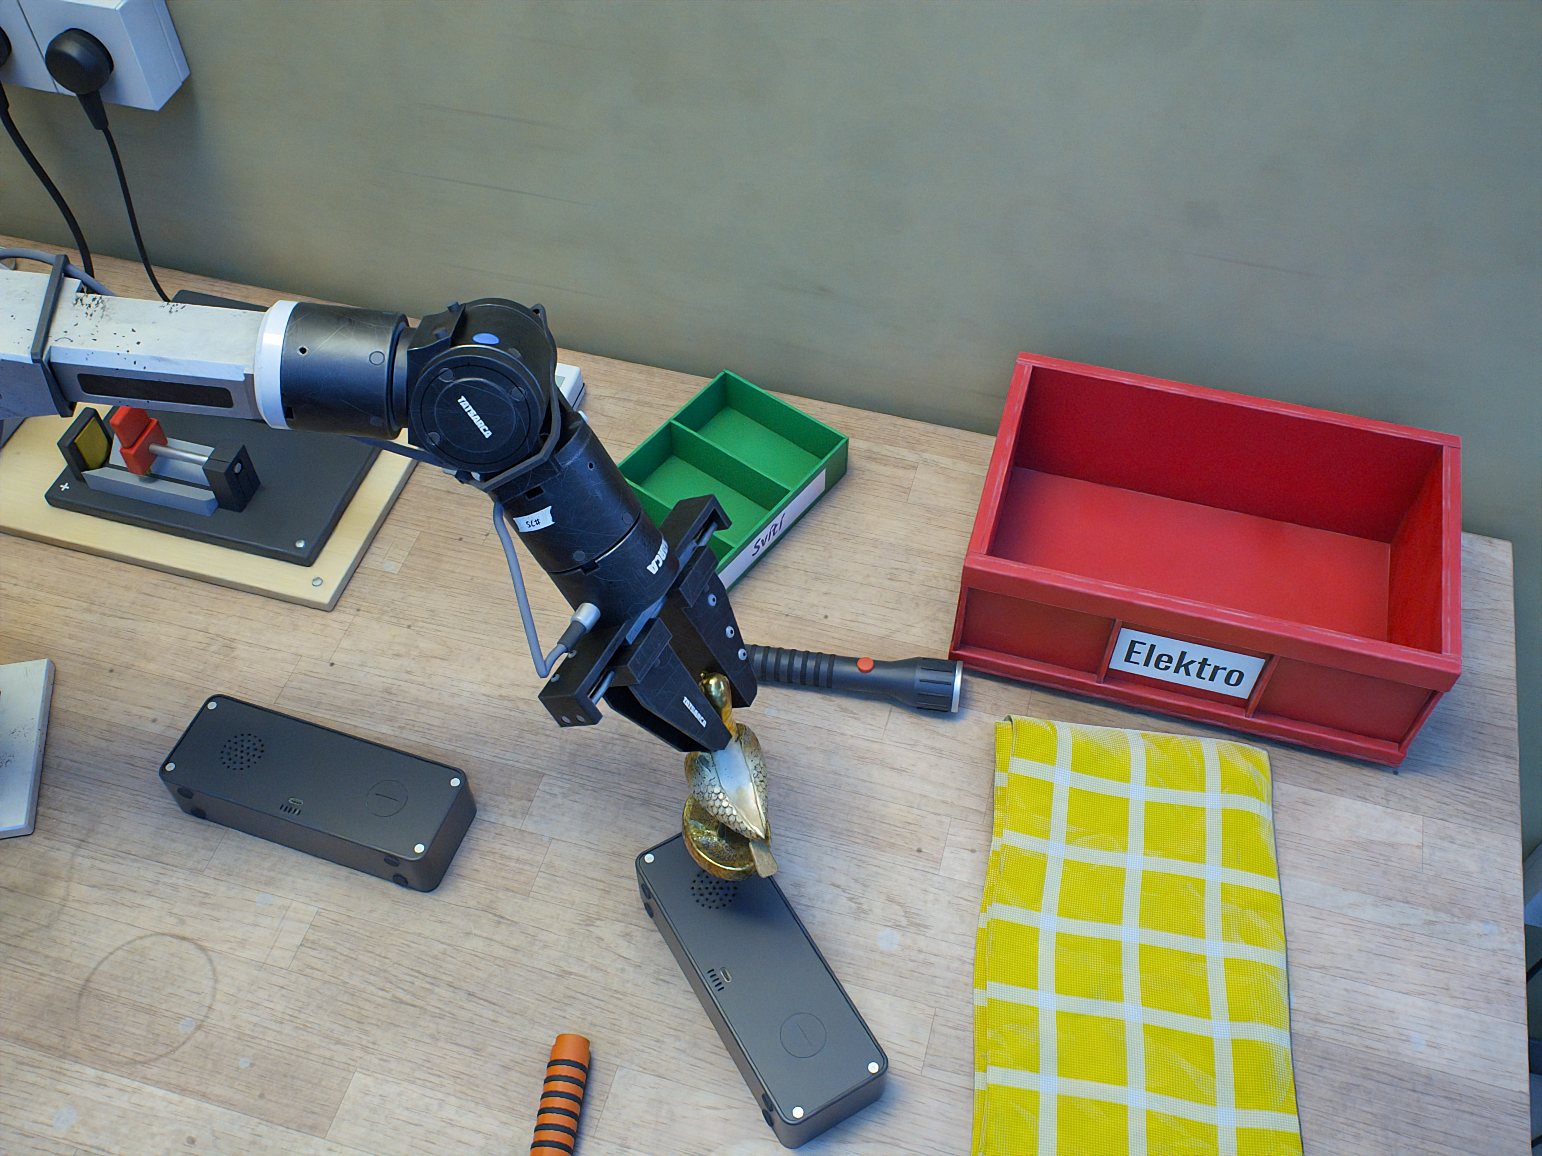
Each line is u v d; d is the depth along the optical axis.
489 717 0.986
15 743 0.960
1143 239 0.978
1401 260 0.936
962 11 0.888
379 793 0.903
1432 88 0.844
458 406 0.641
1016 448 1.090
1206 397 1.002
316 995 0.868
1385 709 0.921
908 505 1.100
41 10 1.025
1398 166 0.887
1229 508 1.076
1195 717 0.970
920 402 1.154
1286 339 1.009
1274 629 0.883
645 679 0.716
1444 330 0.968
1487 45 0.816
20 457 1.114
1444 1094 0.832
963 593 0.937
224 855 0.924
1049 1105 0.822
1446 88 0.841
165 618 1.036
